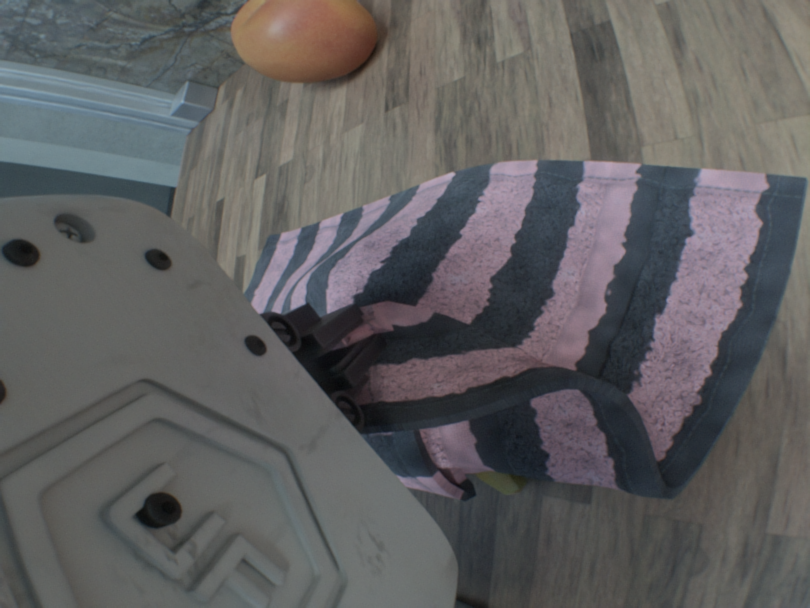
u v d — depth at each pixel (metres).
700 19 0.124
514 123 0.183
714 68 0.124
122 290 0.051
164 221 0.065
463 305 0.166
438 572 0.072
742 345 0.117
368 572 0.057
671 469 0.125
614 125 0.151
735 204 0.119
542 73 0.173
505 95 0.187
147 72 0.419
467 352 0.149
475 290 0.167
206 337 0.059
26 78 0.372
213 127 0.452
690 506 0.124
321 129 0.291
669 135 0.137
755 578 0.105
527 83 0.179
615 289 0.146
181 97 0.442
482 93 0.196
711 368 0.123
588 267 0.153
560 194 0.162
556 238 0.162
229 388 0.057
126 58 0.386
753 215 0.116
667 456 0.128
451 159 0.207
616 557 0.138
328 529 0.056
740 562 0.110
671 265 0.133
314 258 0.255
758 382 0.116
